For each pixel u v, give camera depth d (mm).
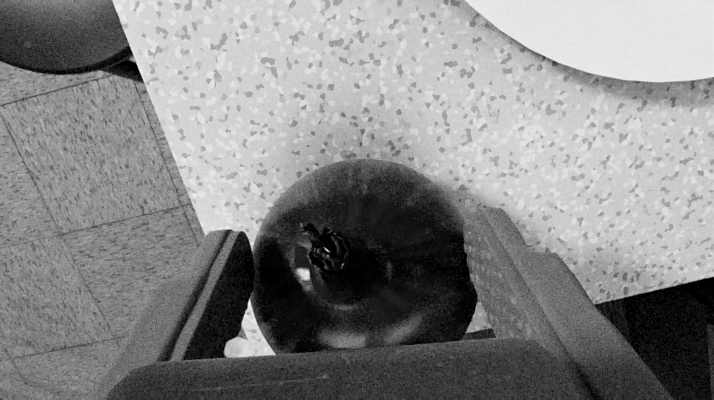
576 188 181
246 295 122
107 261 1018
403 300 115
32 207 967
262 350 207
